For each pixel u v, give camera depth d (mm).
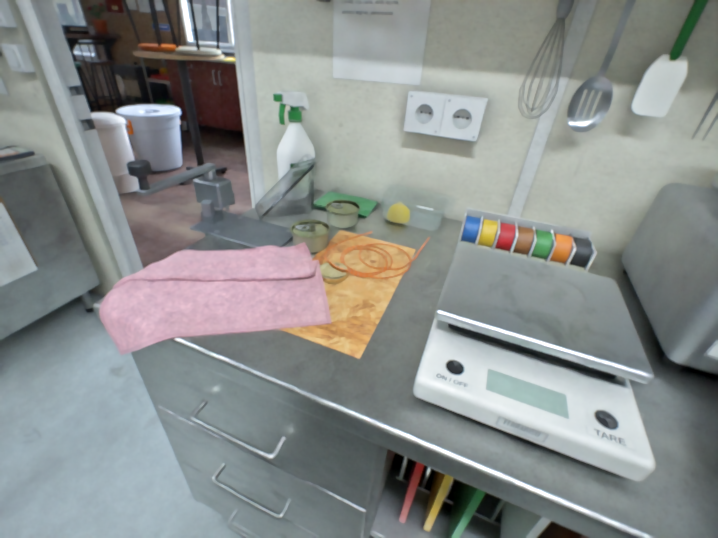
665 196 590
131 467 1143
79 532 991
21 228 1335
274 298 561
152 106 3411
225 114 4264
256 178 1073
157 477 1122
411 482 574
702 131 608
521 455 373
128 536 990
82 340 1578
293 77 847
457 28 672
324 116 865
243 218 784
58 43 1182
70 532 990
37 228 1384
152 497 1074
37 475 1107
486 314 436
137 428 1253
